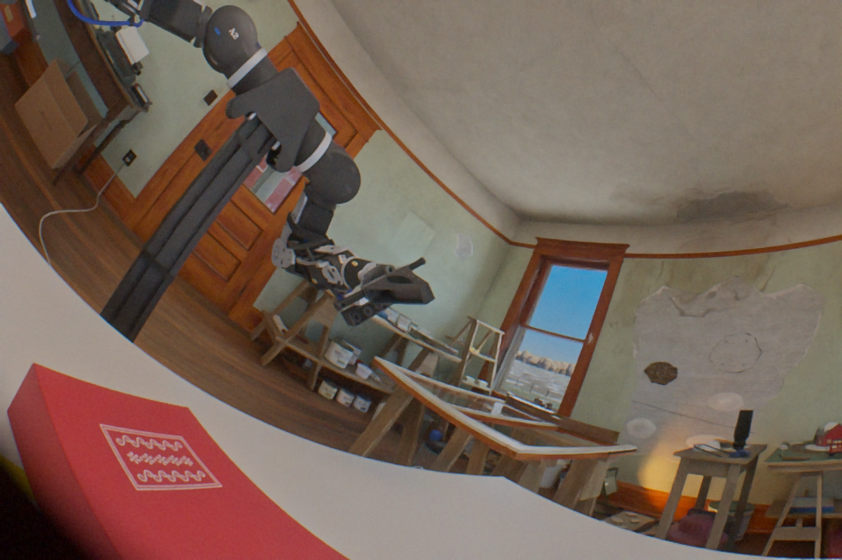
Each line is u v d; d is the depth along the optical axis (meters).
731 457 0.652
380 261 2.297
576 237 3.357
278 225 1.696
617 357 2.036
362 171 2.528
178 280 0.771
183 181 1.164
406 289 0.323
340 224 2.153
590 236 3.303
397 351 1.876
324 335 1.254
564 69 2.298
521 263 3.285
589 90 2.337
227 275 1.150
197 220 0.259
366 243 2.271
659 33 1.973
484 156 3.221
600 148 2.640
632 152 2.570
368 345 1.767
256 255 1.426
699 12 1.845
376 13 2.589
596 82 2.283
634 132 2.444
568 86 2.370
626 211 3.092
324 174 0.496
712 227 2.816
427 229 2.837
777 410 1.181
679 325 2.120
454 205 3.203
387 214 2.564
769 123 2.104
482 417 0.718
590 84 2.306
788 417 1.098
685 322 2.124
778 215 2.586
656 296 2.444
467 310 2.750
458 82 2.699
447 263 2.843
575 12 2.048
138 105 0.864
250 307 1.154
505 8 2.171
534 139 2.809
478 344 2.344
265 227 1.596
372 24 2.682
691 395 1.540
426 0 2.335
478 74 2.571
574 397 1.768
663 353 1.944
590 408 1.657
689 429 1.289
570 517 0.177
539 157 2.940
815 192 2.365
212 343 0.570
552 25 2.139
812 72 1.838
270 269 1.457
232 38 0.405
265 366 0.791
